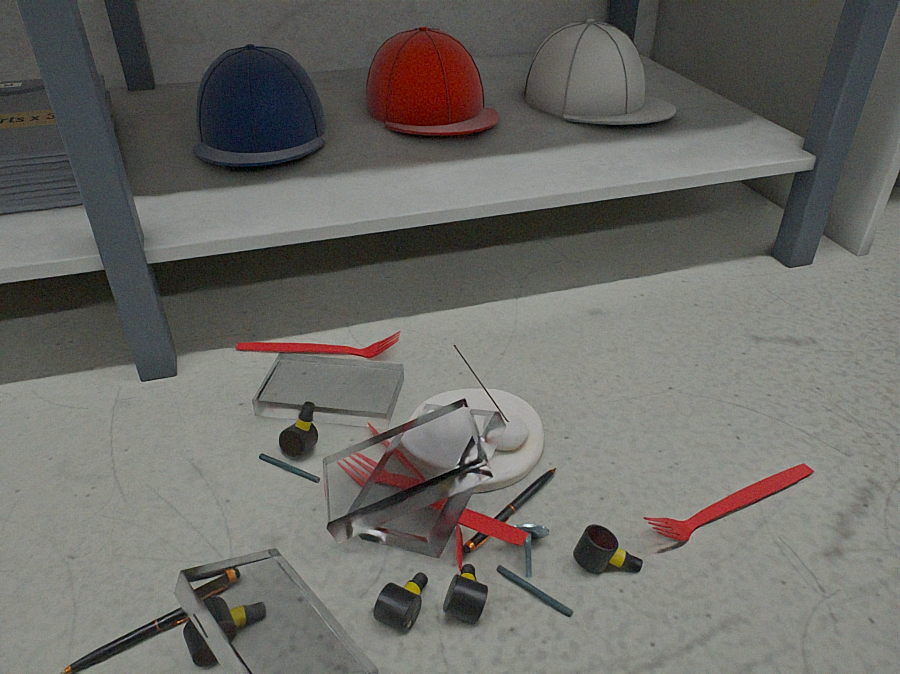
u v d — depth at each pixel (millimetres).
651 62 1321
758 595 611
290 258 1077
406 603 571
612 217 1179
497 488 703
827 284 1008
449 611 577
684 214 1186
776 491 704
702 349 889
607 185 892
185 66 1256
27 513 688
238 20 1241
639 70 1086
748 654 569
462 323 937
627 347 893
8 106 935
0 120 890
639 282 1016
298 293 998
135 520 680
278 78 965
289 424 784
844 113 919
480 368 861
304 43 1290
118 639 572
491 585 619
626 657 567
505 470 708
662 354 881
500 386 834
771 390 825
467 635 582
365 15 1293
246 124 956
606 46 1059
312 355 884
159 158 969
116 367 867
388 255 1083
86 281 1027
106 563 642
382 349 867
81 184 706
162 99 1166
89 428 782
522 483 713
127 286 774
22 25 1161
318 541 658
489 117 1064
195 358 880
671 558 641
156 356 830
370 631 586
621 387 831
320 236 817
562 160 957
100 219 729
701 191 1256
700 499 696
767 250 1087
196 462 739
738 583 621
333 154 979
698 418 788
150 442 763
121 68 1231
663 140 1011
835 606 604
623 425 779
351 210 841
